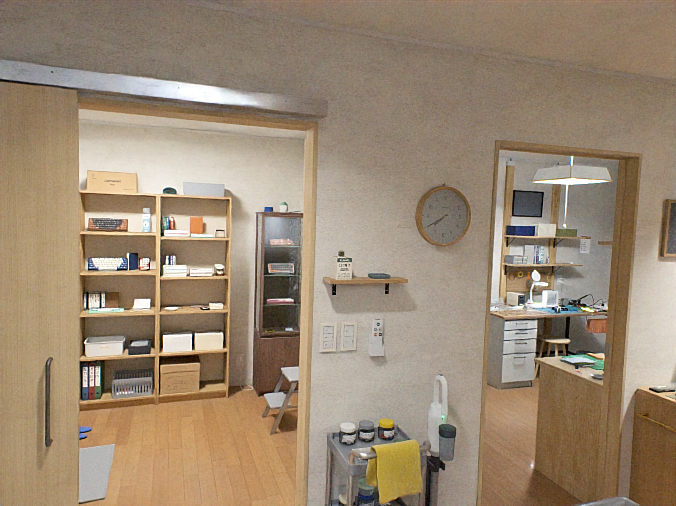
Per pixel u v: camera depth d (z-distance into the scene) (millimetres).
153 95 1648
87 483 2913
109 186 3890
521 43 2034
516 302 5339
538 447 3236
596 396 2805
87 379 3972
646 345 2581
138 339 4310
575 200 5818
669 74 2401
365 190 1992
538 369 5503
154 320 4342
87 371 3967
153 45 1691
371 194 2002
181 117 1808
